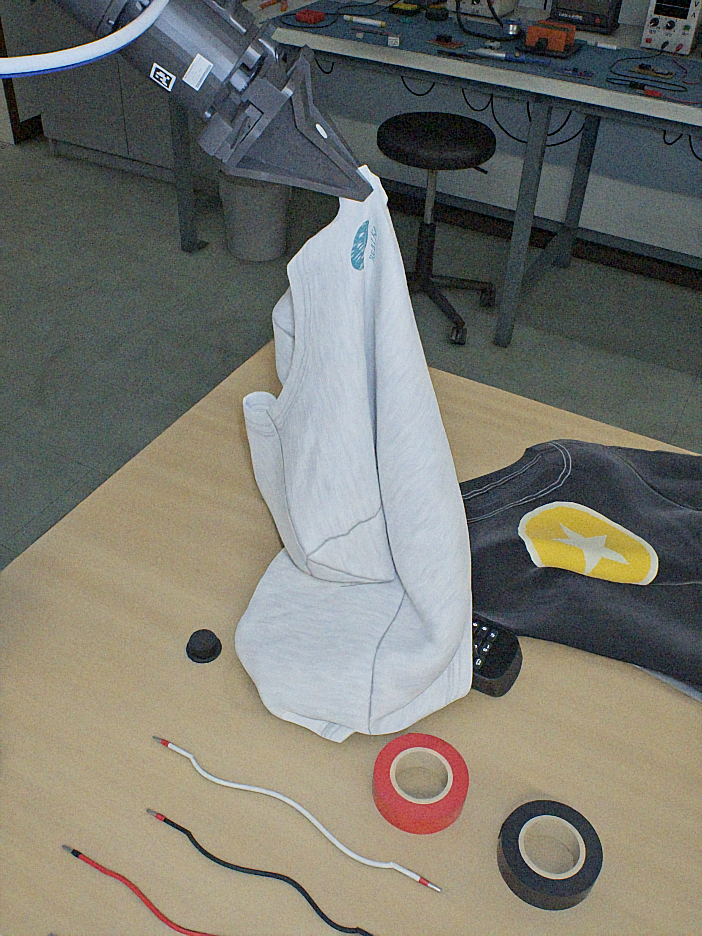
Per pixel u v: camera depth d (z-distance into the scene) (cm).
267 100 43.8
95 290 277.6
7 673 63.8
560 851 55.1
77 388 237.1
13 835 54.5
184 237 296.5
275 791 57.6
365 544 59.6
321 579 67.7
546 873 52.1
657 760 60.4
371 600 64.5
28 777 57.6
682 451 86.8
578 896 51.6
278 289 282.3
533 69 211.8
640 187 284.0
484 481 81.6
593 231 290.0
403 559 59.1
